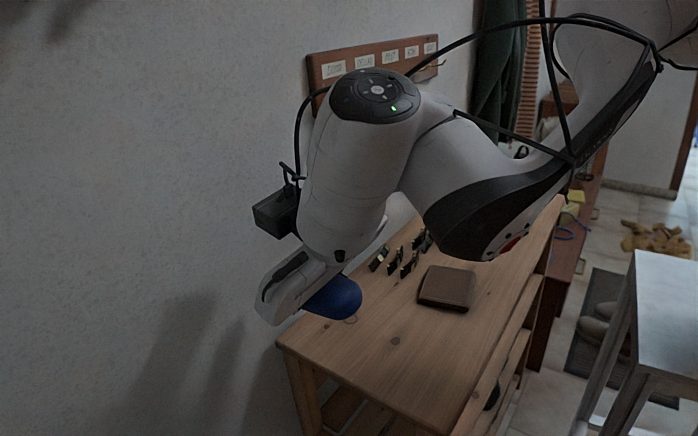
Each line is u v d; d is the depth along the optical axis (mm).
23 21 294
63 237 368
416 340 627
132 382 465
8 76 296
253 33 502
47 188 346
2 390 336
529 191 304
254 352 644
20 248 335
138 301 452
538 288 1178
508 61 1123
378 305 710
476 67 1187
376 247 913
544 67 2032
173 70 425
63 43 327
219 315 564
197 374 552
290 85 577
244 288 593
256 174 562
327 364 597
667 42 346
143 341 468
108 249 410
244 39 493
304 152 636
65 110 344
